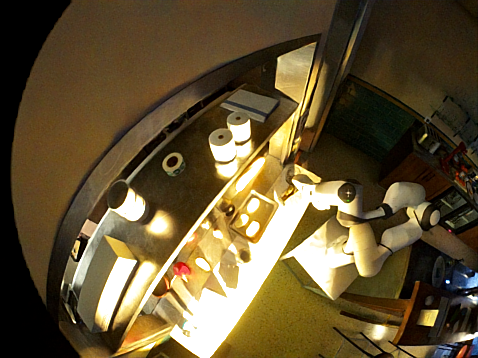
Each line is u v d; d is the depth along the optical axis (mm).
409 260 883
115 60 76
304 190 641
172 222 382
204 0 112
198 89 202
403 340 446
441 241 1879
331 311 1368
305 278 1554
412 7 760
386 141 2205
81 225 91
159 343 376
